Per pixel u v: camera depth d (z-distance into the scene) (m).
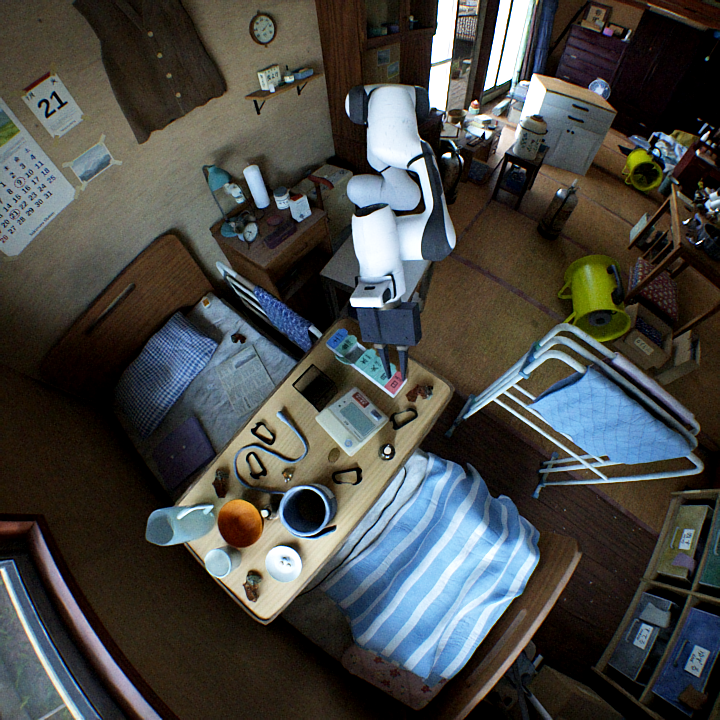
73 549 0.499
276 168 1.409
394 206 0.896
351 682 0.725
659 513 1.051
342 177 1.453
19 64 0.341
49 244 0.729
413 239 0.532
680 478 1.101
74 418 0.977
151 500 1.010
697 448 1.141
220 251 1.461
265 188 1.281
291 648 0.758
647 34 1.621
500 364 1.546
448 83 2.224
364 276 0.542
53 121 0.517
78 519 0.598
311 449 0.715
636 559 0.977
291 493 0.552
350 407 0.701
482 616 0.653
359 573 0.854
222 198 1.269
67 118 0.546
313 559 0.599
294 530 0.517
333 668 0.762
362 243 0.506
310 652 0.791
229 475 0.698
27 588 0.339
